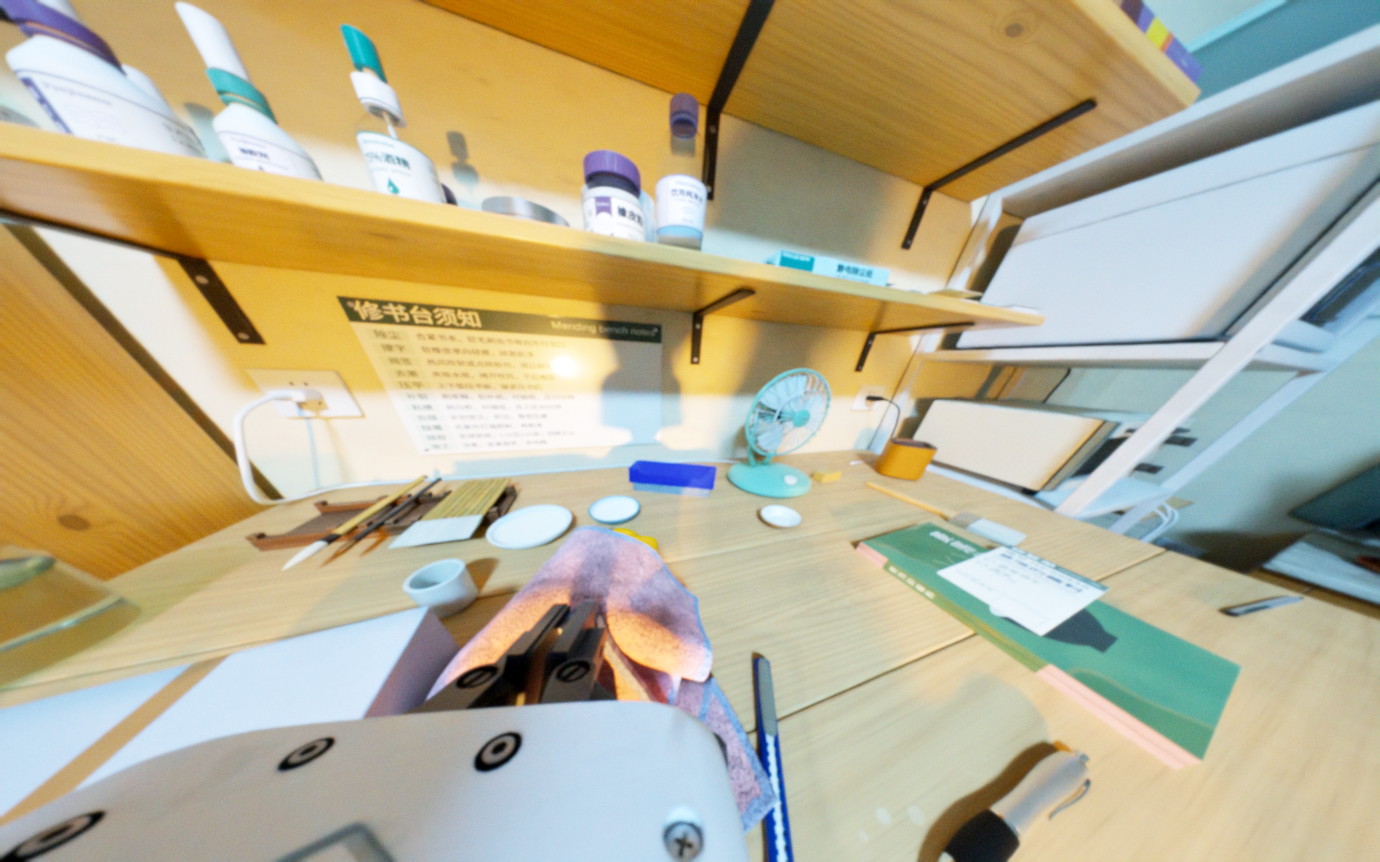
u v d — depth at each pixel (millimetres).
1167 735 157
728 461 602
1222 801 143
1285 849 129
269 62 244
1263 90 295
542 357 423
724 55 280
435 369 390
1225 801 143
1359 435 700
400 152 201
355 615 222
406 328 359
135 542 284
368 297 337
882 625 234
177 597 231
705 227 403
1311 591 578
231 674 113
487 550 303
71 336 261
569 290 343
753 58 282
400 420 414
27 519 234
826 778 145
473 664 124
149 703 103
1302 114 317
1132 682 184
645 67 295
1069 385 952
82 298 277
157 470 303
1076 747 162
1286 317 295
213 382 335
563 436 498
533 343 410
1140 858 125
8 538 226
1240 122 330
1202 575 315
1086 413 513
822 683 189
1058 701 184
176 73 234
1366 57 261
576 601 139
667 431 563
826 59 280
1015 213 531
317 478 420
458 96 282
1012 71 283
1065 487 503
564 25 261
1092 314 429
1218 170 335
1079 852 126
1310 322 445
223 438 364
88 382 268
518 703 79
